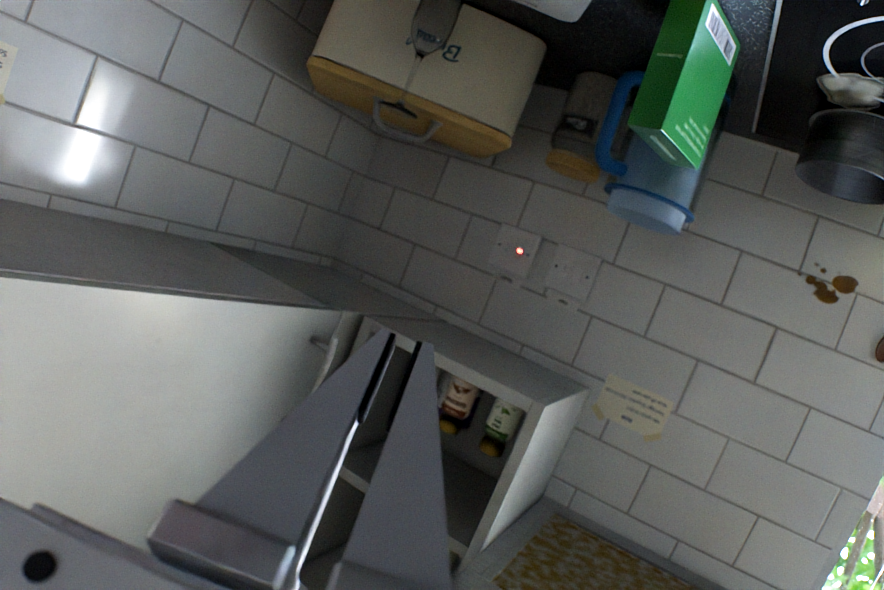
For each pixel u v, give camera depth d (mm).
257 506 115
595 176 880
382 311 901
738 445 826
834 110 618
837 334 773
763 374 819
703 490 843
